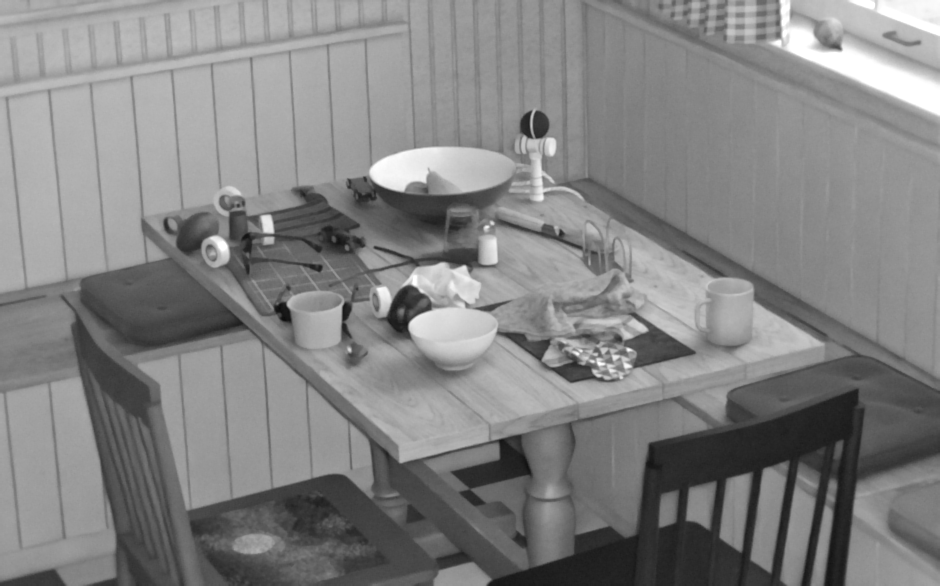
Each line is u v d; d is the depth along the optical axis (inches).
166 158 211.82
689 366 161.17
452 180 192.72
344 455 208.12
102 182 209.80
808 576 149.79
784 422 142.24
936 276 184.26
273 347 168.81
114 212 211.16
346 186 196.83
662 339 165.13
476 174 192.48
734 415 179.94
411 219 189.14
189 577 153.25
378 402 157.22
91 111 207.36
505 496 210.60
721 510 142.72
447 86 222.84
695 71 210.78
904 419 175.63
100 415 161.53
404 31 217.73
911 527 161.71
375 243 184.43
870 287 192.50
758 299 202.72
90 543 201.37
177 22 209.00
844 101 192.26
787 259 202.89
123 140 209.49
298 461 206.24
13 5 202.15
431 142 223.85
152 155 211.14
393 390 158.92
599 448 200.49
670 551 162.25
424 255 181.76
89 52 206.22
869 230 191.15
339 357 164.26
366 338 167.20
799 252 201.01
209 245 180.75
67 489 197.21
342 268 179.40
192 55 209.82
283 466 205.72
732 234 210.22
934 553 160.01
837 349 192.49
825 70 190.69
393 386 159.52
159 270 207.45
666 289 174.03
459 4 220.79
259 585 159.42
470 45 222.59
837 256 195.96
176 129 211.50
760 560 179.87
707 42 209.47
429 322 164.22
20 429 193.71
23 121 204.89
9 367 193.88
